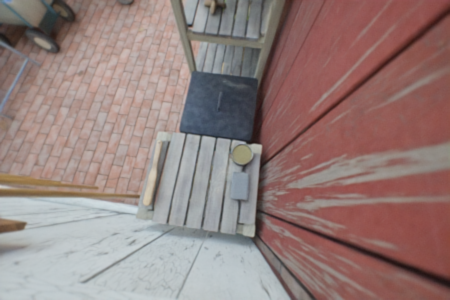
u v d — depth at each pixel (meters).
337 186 0.249
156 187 0.676
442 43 0.140
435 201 0.132
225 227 0.638
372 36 0.221
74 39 1.916
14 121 1.643
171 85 1.764
